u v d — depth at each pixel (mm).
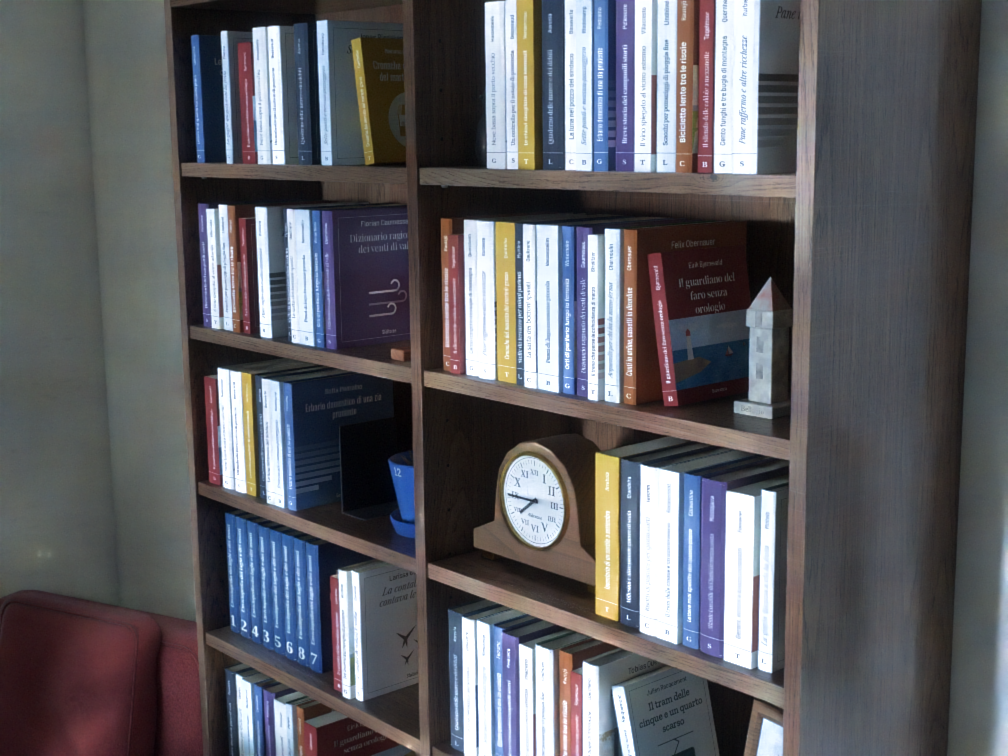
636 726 1781
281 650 2387
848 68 1422
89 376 3330
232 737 2524
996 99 1578
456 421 1983
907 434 1576
